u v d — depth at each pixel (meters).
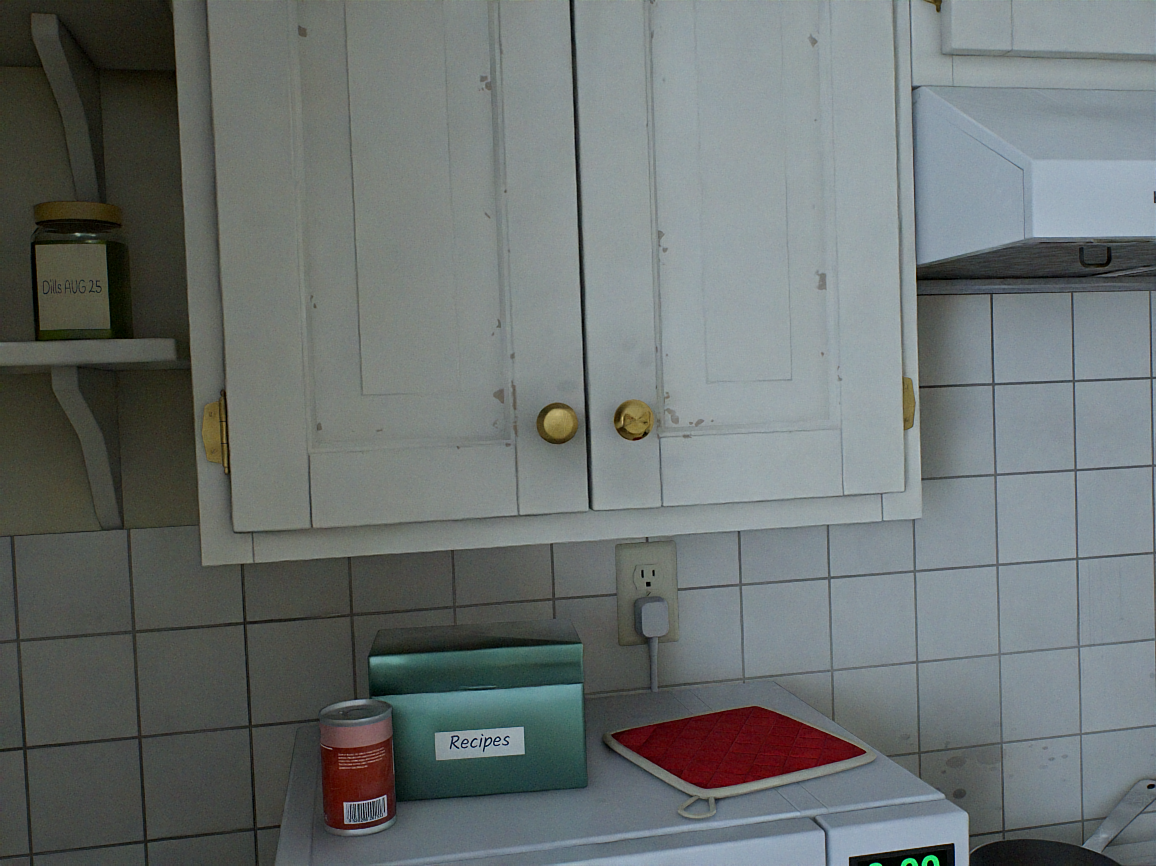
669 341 0.876
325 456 0.815
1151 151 0.815
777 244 0.886
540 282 0.845
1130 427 1.328
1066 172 0.782
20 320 1.074
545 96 0.841
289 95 0.802
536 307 0.845
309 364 0.815
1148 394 1.331
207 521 0.819
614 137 0.853
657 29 0.866
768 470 0.889
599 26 0.848
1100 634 1.328
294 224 0.806
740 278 0.881
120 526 1.095
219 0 0.790
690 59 0.868
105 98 1.083
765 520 0.911
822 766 0.878
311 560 1.131
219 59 0.791
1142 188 0.796
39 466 1.081
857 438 0.904
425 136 0.825
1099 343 1.315
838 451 0.901
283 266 0.805
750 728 0.979
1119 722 1.337
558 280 0.848
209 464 0.818
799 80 0.890
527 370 0.845
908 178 0.928
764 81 0.880
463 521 0.859
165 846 1.110
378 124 0.818
